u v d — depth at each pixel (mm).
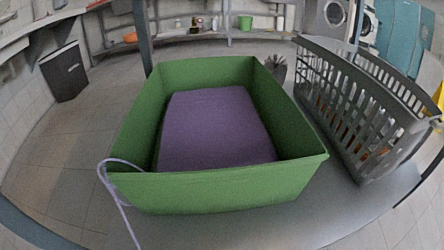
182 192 251
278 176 245
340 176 366
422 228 225
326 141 467
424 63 1217
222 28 2282
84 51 1742
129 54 2189
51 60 911
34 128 928
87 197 542
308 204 323
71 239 380
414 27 998
